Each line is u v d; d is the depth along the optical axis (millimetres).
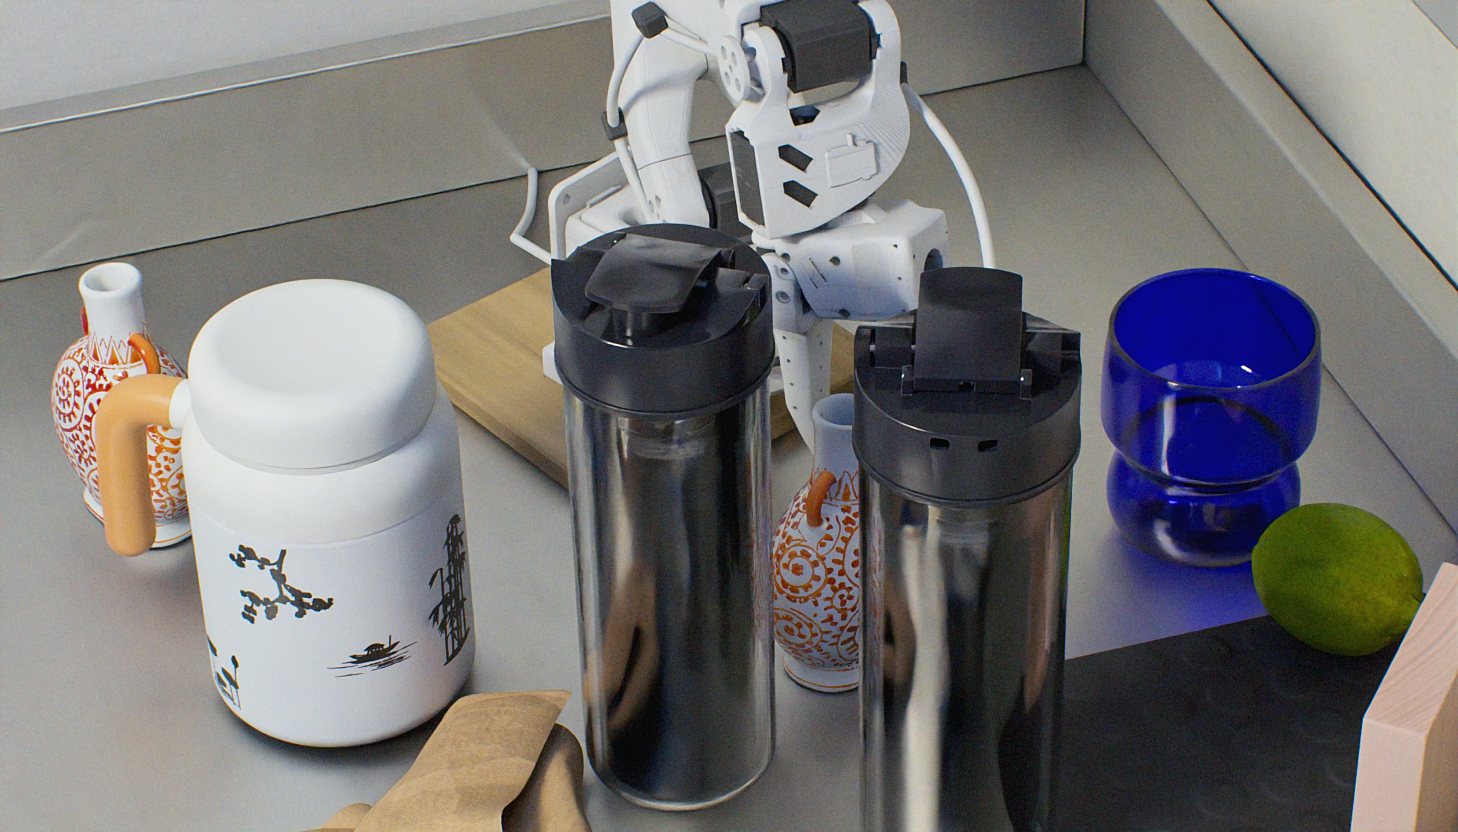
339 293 1368
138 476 1412
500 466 1543
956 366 1207
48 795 1389
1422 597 1413
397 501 1340
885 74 1346
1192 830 1358
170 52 1654
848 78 1342
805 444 1551
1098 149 1725
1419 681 1241
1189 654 1436
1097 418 1561
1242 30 1658
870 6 1340
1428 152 1503
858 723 1412
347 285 1371
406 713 1399
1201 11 1668
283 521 1332
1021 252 1659
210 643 1408
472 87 1677
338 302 1365
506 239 1676
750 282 1247
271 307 1363
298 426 1314
